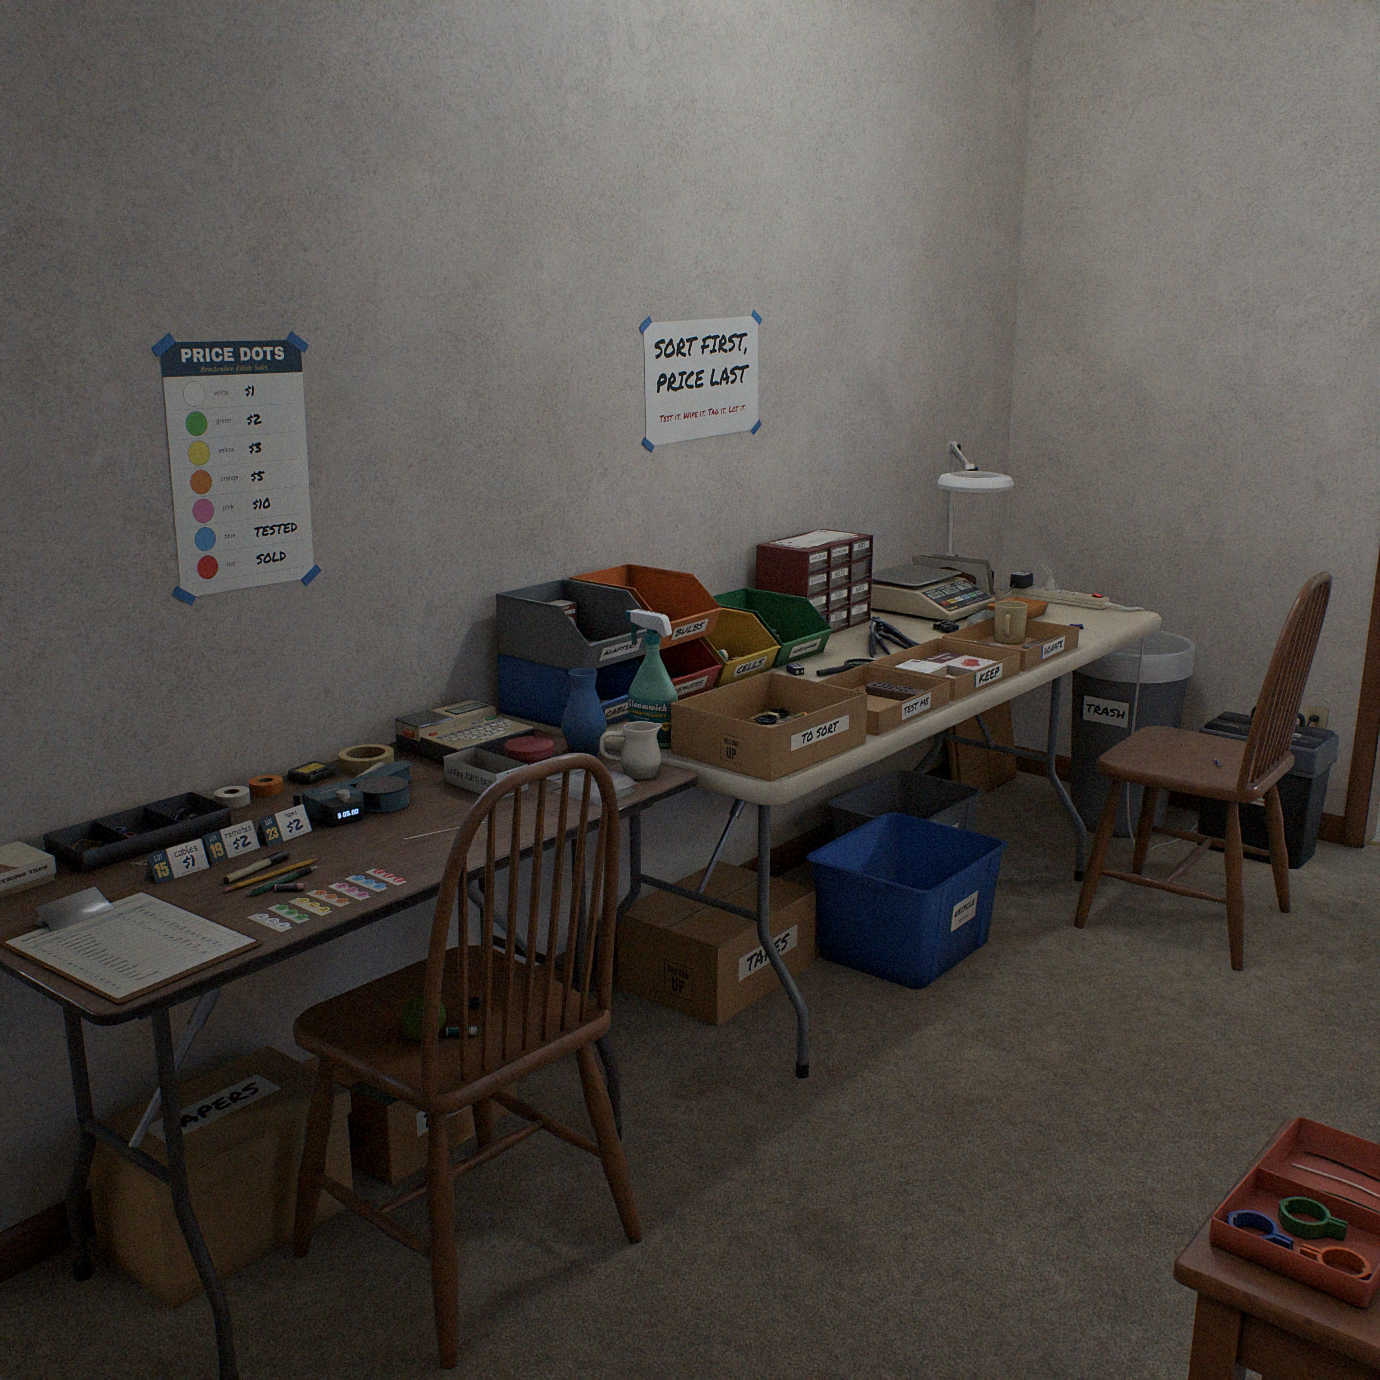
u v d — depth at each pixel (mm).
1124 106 4357
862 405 4118
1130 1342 2378
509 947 2258
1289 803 4191
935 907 3473
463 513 3036
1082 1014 3422
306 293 2651
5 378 2262
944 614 3955
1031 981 3576
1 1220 2510
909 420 4325
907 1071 3177
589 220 3167
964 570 4240
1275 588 4389
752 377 3704
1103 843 3793
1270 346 4247
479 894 2798
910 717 3113
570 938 2366
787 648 3521
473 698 3152
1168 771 3676
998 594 4318
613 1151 2559
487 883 2178
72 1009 1935
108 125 2317
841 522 4141
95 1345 2372
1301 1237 1458
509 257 3010
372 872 2337
